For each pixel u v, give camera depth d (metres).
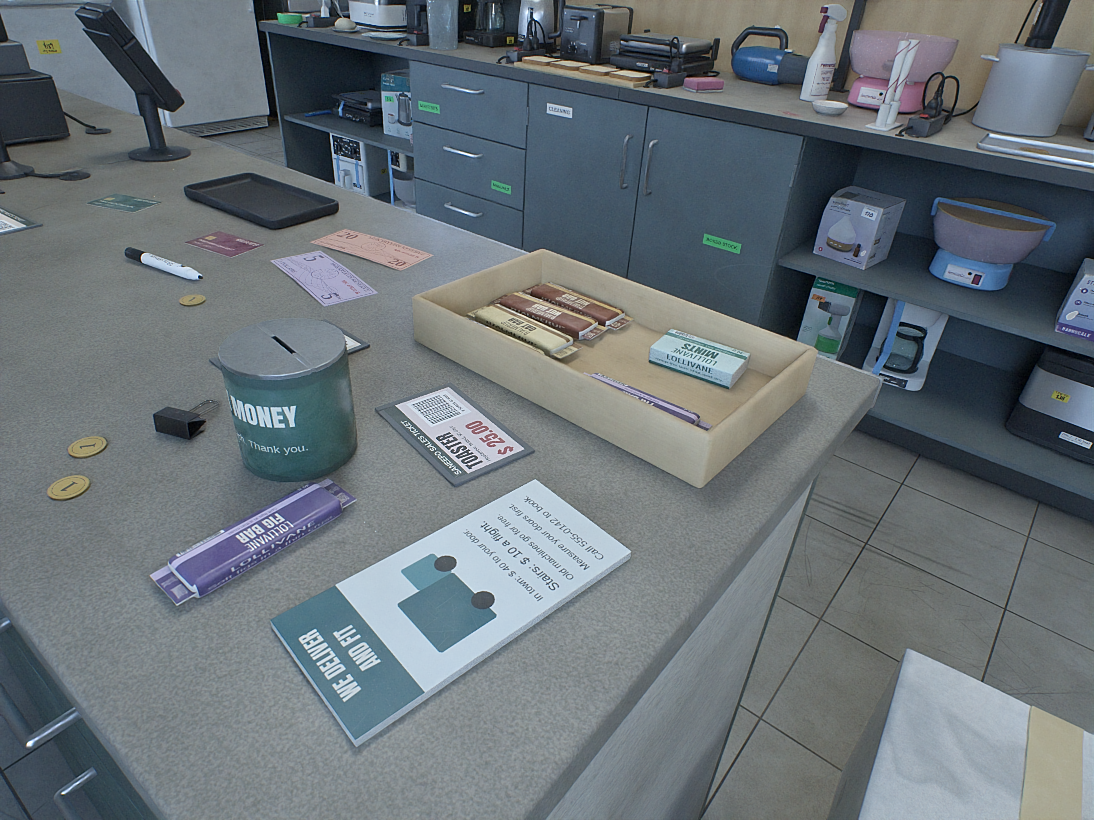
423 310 0.693
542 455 0.574
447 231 0.999
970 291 2.051
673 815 0.886
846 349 2.509
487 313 0.735
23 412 0.586
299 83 3.491
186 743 0.357
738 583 0.636
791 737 1.376
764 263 2.180
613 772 0.535
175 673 0.390
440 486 0.535
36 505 0.495
